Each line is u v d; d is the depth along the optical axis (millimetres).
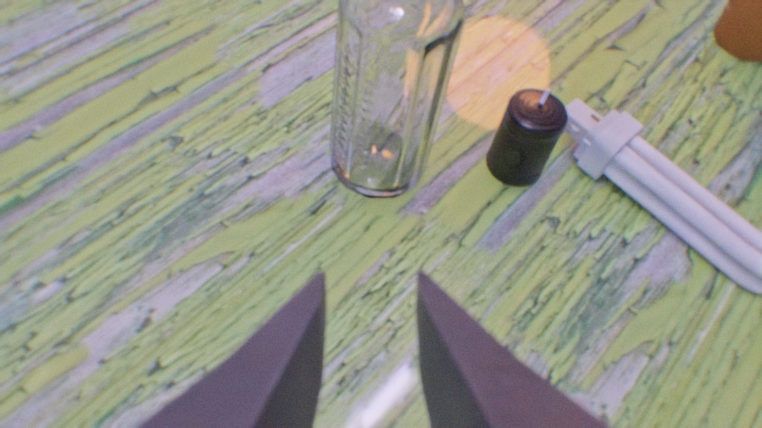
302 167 353
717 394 307
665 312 330
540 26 453
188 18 411
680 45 462
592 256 344
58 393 268
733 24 449
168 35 399
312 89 389
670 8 487
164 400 272
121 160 340
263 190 341
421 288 116
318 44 413
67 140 343
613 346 315
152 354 283
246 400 80
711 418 299
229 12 419
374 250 328
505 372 87
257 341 95
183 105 368
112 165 338
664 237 358
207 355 286
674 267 347
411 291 318
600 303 328
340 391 284
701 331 326
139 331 288
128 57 384
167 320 293
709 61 455
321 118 376
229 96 377
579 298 328
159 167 341
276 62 398
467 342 96
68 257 304
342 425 276
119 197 327
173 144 351
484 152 377
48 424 261
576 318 321
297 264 318
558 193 367
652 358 313
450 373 93
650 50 454
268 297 306
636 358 312
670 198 344
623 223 360
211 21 412
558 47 443
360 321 305
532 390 83
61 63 374
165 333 289
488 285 325
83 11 402
